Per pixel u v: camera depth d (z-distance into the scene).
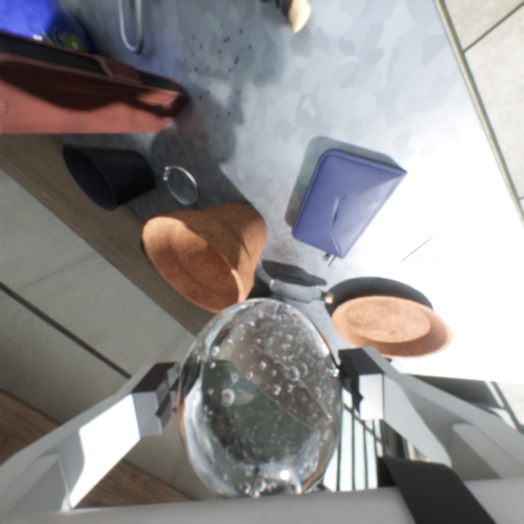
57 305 0.306
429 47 0.118
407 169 0.158
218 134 0.211
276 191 0.222
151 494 0.257
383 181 0.152
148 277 0.355
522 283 0.171
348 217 0.181
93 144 0.316
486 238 0.163
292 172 0.201
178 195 0.301
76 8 0.196
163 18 0.168
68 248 0.344
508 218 0.149
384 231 0.196
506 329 0.203
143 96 0.165
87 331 0.317
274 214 0.243
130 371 0.335
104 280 0.362
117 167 0.241
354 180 0.160
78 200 0.326
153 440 0.319
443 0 0.508
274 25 0.141
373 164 0.150
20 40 0.099
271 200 0.233
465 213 0.159
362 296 0.242
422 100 0.132
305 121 0.169
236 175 0.233
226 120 0.198
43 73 0.107
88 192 0.273
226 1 0.145
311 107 0.161
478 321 0.211
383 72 0.132
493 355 0.229
